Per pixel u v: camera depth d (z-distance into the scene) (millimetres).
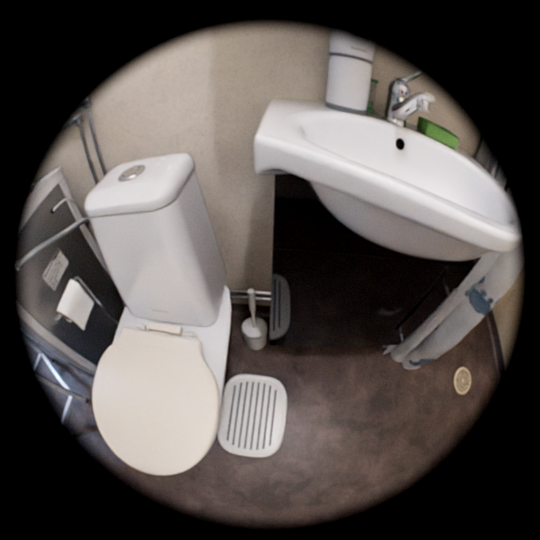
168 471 335
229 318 640
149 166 385
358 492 556
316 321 578
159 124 430
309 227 345
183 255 439
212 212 659
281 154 200
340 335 643
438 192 358
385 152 352
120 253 426
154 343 534
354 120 317
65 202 461
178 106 397
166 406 438
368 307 515
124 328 552
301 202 311
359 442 720
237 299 1023
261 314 1092
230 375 915
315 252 386
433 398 797
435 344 699
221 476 630
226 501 549
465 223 147
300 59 305
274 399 724
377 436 727
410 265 391
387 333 632
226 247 773
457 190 332
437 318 640
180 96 376
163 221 373
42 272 395
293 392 875
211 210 653
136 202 339
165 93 363
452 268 384
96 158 476
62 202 428
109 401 418
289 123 245
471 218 144
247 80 355
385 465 627
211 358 566
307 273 431
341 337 654
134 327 605
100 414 390
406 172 366
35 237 352
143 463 333
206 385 481
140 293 521
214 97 387
